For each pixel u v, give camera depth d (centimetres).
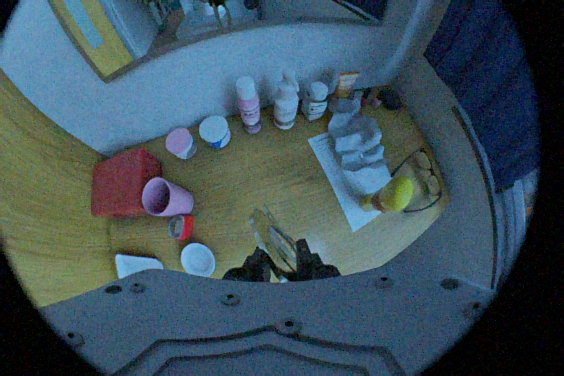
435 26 19.7
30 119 10.2
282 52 28.9
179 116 37.0
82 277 13.2
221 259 26.4
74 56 12.8
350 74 30.2
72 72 14.7
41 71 8.9
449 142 27.0
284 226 29.0
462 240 17.4
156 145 39.2
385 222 26.7
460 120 20.7
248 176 34.2
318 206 30.3
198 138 39.3
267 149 36.8
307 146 36.6
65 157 21.8
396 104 38.2
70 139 24.4
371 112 40.1
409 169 31.5
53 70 11.2
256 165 35.2
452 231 23.0
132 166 27.3
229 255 26.8
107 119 28.3
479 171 15.7
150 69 23.5
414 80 36.0
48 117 16.7
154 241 27.7
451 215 24.9
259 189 32.8
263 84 35.7
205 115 39.7
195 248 26.3
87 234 22.0
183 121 39.1
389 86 45.1
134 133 36.4
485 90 9.1
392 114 39.5
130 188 25.1
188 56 24.3
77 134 26.6
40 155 13.2
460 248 17.1
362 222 27.6
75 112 21.5
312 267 6.2
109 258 25.6
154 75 24.9
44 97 12.8
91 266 18.0
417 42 28.5
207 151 37.5
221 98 36.1
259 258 7.2
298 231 28.3
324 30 25.5
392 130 37.1
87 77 17.6
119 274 21.1
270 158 35.8
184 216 26.9
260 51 27.7
